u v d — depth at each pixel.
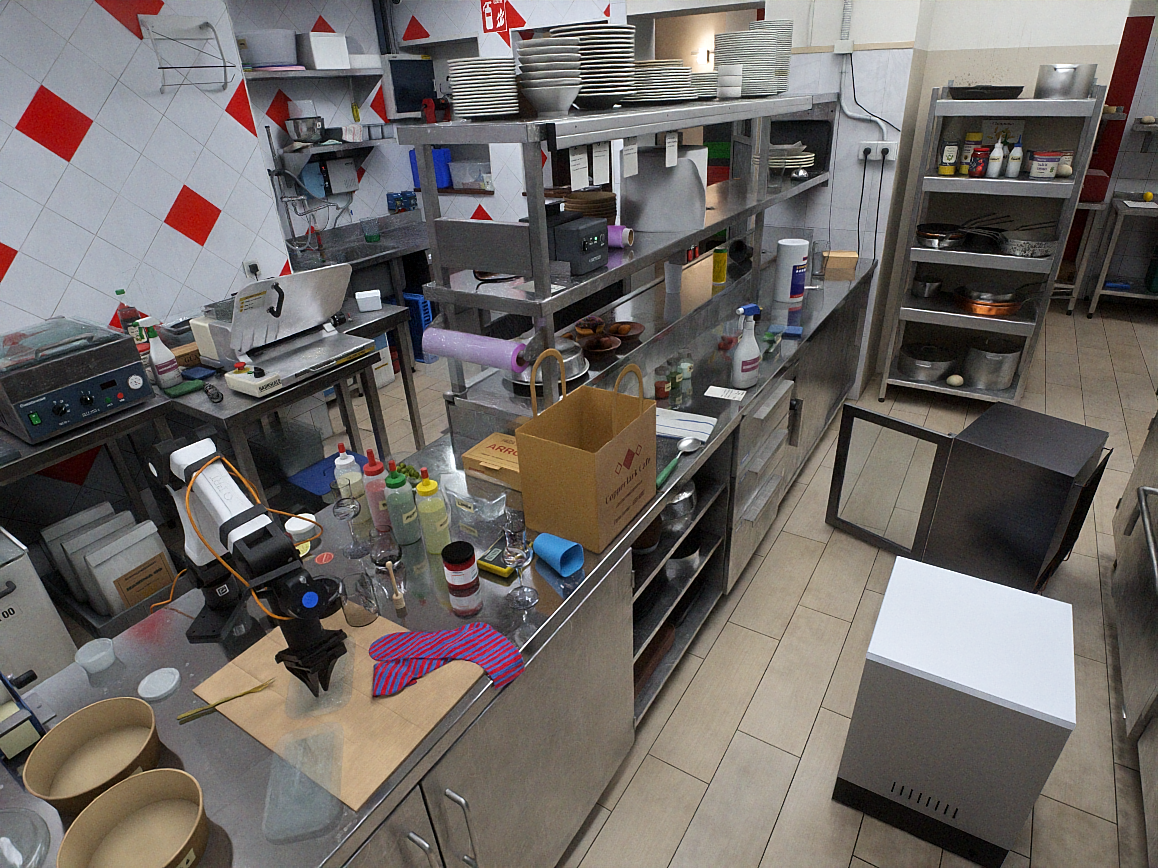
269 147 4.089
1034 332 3.310
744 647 2.269
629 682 1.652
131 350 2.199
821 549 2.720
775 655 2.230
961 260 3.354
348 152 4.519
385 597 1.292
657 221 2.152
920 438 2.387
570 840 1.557
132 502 2.887
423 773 0.982
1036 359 4.387
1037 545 2.187
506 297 1.568
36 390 1.986
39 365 1.980
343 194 4.629
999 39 3.225
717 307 2.642
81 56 2.426
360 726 1.020
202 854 0.847
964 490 2.322
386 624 1.219
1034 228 3.372
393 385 4.499
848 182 3.462
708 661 2.222
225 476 1.005
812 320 2.645
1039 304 3.573
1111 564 2.535
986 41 3.257
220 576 1.229
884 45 3.104
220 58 2.861
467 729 1.062
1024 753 1.370
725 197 2.781
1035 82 3.221
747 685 2.124
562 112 1.606
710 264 3.031
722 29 6.145
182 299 2.970
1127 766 1.784
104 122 2.545
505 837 1.259
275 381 2.288
